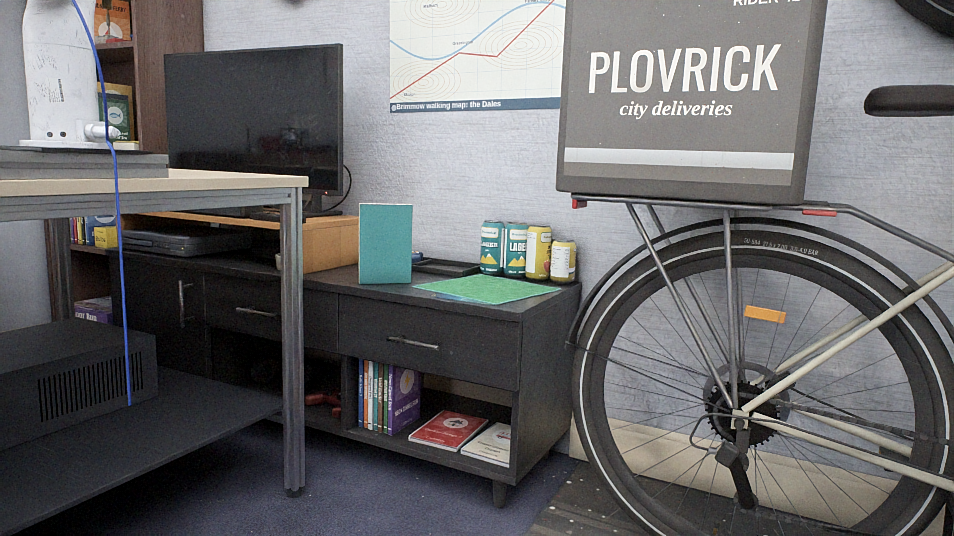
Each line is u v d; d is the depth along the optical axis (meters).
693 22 0.982
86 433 1.303
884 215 1.371
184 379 1.628
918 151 1.328
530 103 1.704
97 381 1.375
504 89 1.733
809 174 1.426
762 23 0.939
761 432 1.166
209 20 2.202
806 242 1.118
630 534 1.410
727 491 1.592
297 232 1.421
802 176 0.948
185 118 2.021
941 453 1.061
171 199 1.131
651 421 1.670
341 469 1.660
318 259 1.711
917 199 1.340
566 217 1.702
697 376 1.600
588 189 1.095
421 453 1.540
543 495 1.568
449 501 1.525
